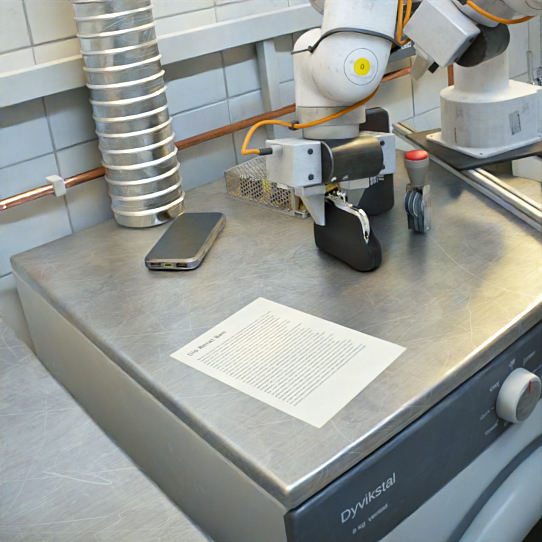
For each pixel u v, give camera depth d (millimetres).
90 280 809
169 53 1022
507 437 663
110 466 508
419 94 1450
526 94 965
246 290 745
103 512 462
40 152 964
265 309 702
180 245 837
